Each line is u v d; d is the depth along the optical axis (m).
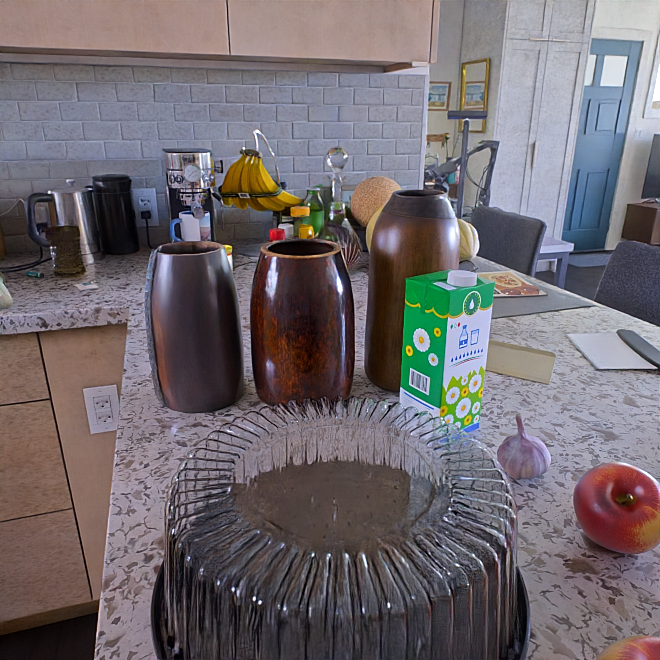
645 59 5.249
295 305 0.650
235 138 1.687
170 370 0.690
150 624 0.396
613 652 0.324
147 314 0.688
